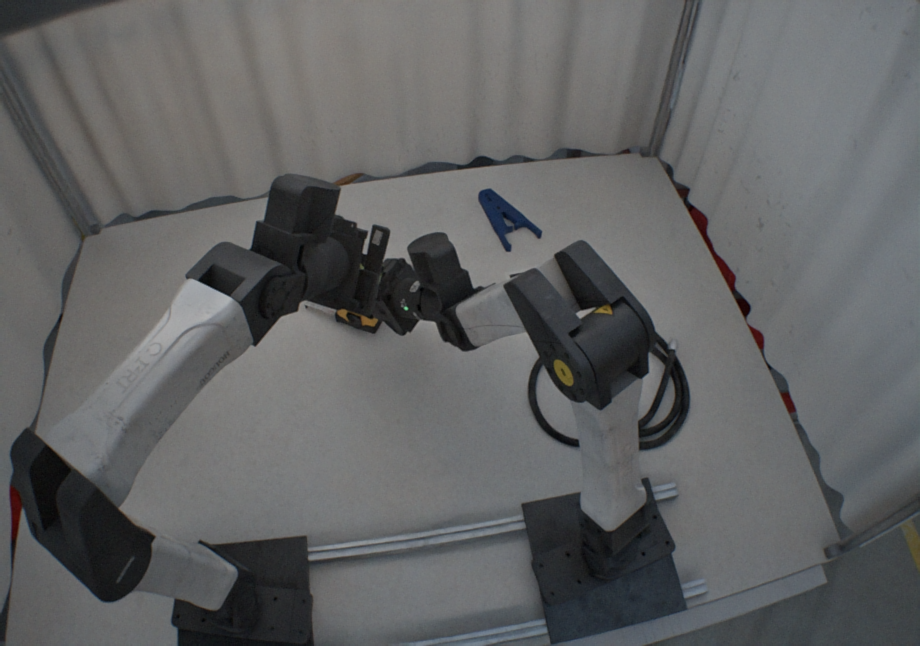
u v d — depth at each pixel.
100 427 0.378
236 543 0.777
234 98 1.032
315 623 0.737
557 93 1.137
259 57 0.968
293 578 0.749
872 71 0.611
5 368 0.851
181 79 0.988
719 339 0.980
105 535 0.367
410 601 0.754
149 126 1.038
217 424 0.915
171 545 0.491
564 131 1.247
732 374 0.938
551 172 1.237
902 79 0.559
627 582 0.731
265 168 1.188
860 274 0.708
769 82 0.831
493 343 0.991
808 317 0.826
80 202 1.160
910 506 0.595
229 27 0.927
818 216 0.767
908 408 0.627
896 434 0.657
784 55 0.776
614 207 1.172
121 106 0.990
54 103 0.955
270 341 1.006
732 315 1.009
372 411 0.924
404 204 1.190
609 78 1.117
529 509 0.799
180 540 0.541
